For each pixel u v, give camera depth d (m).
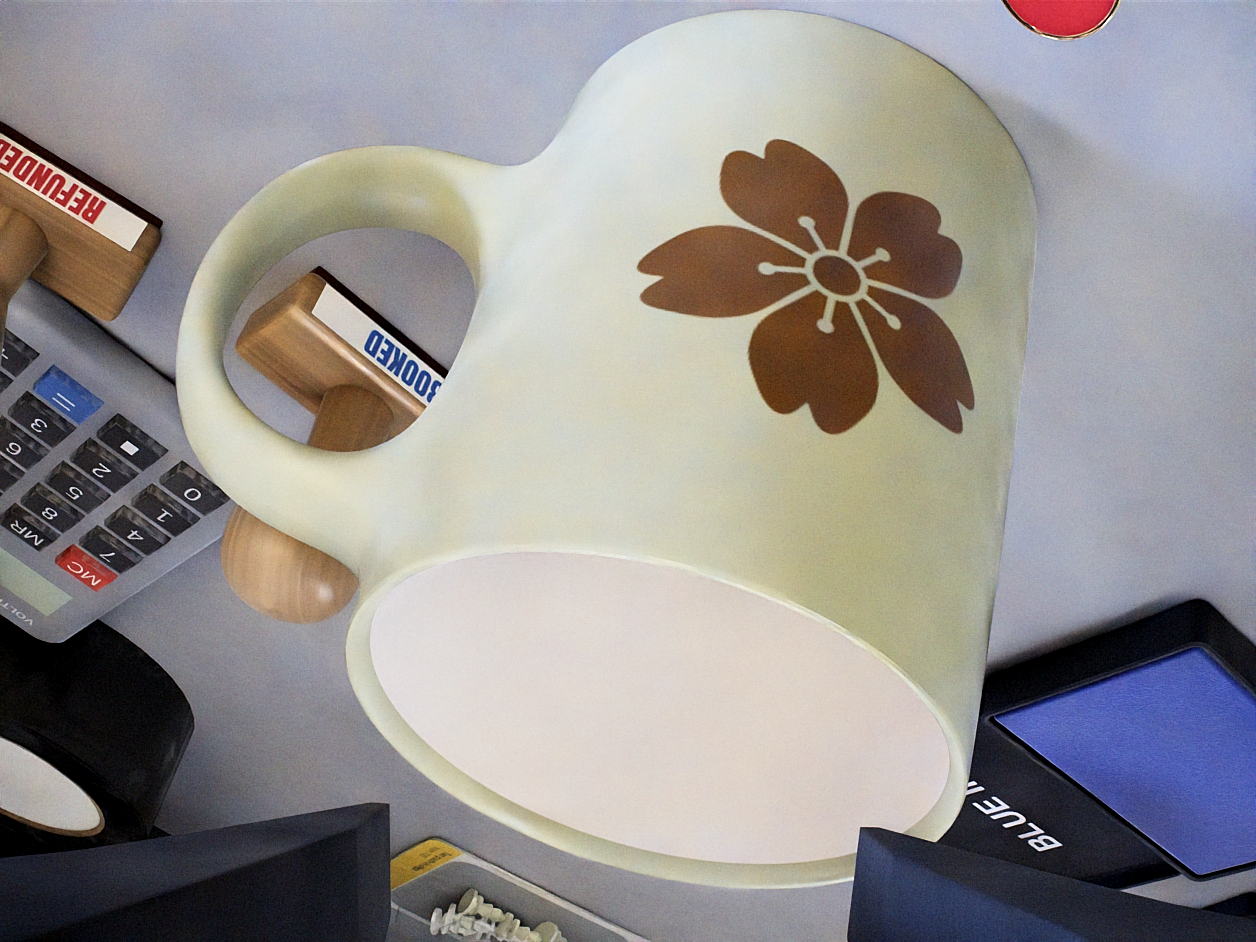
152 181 0.356
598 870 0.581
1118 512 0.361
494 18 0.298
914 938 0.102
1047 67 0.275
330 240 0.357
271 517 0.253
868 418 0.228
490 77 0.310
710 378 0.224
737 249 0.241
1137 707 0.395
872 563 0.215
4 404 0.416
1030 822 0.474
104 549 0.454
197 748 0.590
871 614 0.211
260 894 0.090
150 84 0.332
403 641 0.265
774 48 0.273
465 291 0.359
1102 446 0.346
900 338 0.239
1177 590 0.377
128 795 0.523
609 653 0.303
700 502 0.211
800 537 0.211
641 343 0.230
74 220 0.349
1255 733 0.391
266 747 0.572
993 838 0.487
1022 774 0.454
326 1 0.304
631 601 0.310
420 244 0.351
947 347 0.246
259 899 0.090
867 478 0.222
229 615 0.502
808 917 0.570
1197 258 0.299
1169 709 0.392
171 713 0.547
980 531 0.240
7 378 0.407
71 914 0.068
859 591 0.212
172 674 0.546
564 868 0.587
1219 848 0.440
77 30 0.325
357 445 0.361
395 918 0.674
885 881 0.110
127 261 0.354
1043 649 0.409
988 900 0.090
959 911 0.094
